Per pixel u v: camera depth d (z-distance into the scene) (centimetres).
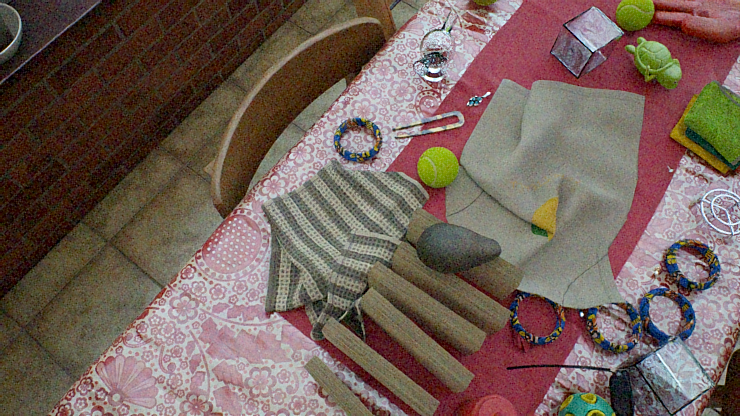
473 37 102.2
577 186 86.7
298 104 104.6
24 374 148.0
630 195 89.0
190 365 77.9
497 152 91.9
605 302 79.3
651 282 83.6
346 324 80.4
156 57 153.6
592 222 87.1
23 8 121.9
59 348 151.0
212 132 179.4
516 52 100.9
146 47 148.3
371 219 85.1
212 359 78.2
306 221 86.1
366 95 96.1
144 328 79.3
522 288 80.6
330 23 198.3
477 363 78.4
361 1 108.6
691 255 85.5
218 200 86.4
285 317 80.7
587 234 86.3
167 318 80.4
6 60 115.6
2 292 155.3
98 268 160.4
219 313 80.9
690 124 89.7
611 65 99.9
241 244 85.0
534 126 90.1
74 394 75.4
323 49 99.0
